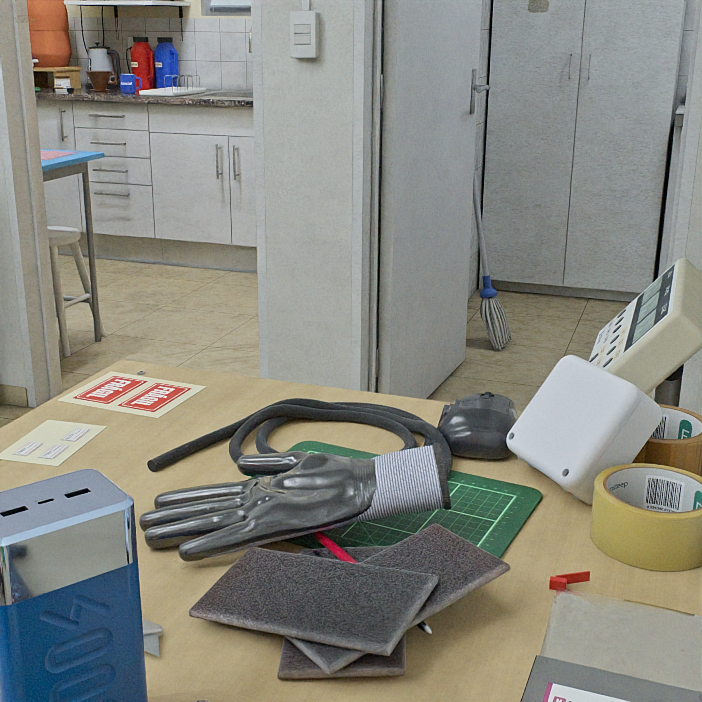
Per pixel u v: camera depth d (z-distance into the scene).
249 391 1.082
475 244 4.623
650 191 4.358
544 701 0.552
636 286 4.503
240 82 5.302
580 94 4.332
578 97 4.339
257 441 0.930
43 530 0.471
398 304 2.978
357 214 2.711
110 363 3.725
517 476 0.885
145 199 5.080
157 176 5.017
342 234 2.744
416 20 2.797
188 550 0.722
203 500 0.787
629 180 4.373
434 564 0.678
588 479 0.809
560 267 4.592
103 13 5.453
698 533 0.727
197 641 0.647
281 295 2.864
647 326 1.188
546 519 0.809
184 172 4.959
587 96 4.325
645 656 0.635
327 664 0.596
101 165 5.105
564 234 4.540
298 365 2.915
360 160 2.662
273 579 0.676
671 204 4.281
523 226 4.591
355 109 2.624
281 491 0.769
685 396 2.563
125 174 5.074
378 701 0.592
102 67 5.276
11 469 0.892
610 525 0.746
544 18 4.287
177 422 0.998
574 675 0.574
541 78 4.366
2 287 3.190
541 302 4.571
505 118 4.470
